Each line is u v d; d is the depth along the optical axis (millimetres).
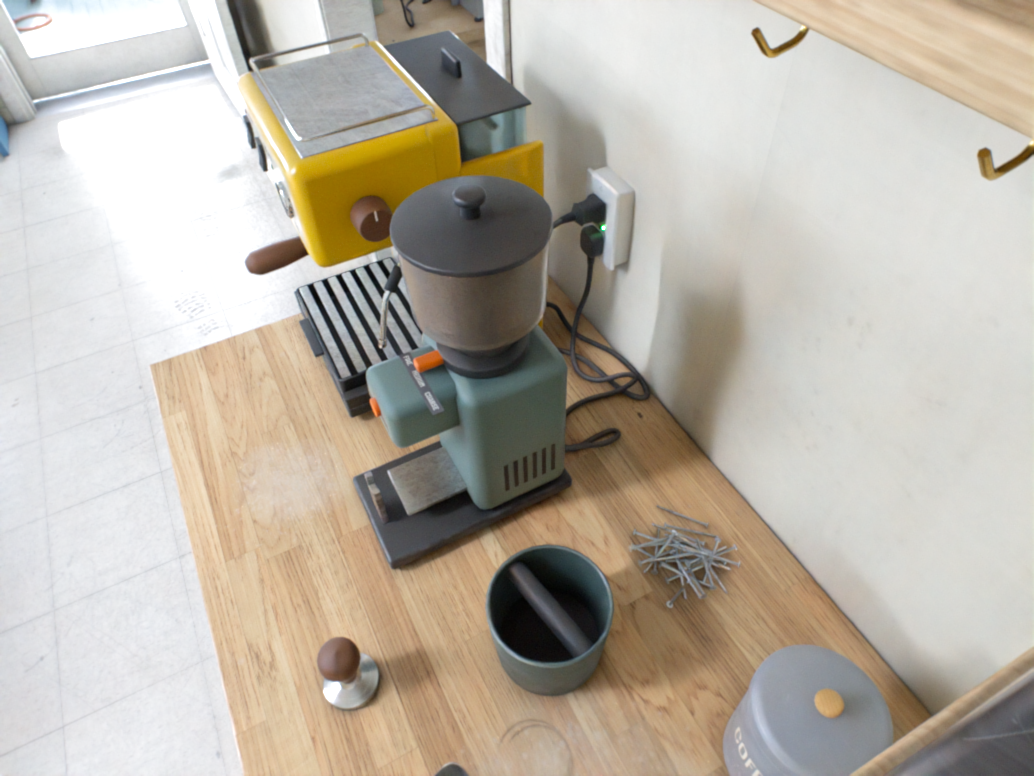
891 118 499
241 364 1044
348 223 748
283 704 720
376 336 975
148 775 1503
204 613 1741
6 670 1661
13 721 1584
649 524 846
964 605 607
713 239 735
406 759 683
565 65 874
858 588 731
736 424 825
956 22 201
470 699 718
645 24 706
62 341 2405
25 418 2180
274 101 739
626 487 881
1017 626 564
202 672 1645
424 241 589
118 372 2300
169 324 2446
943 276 508
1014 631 569
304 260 2661
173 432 962
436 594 794
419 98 771
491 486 791
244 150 3210
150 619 1735
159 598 1771
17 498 1984
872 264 562
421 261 574
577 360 1029
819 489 729
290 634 769
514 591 754
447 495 818
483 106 767
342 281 1079
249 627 775
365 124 705
